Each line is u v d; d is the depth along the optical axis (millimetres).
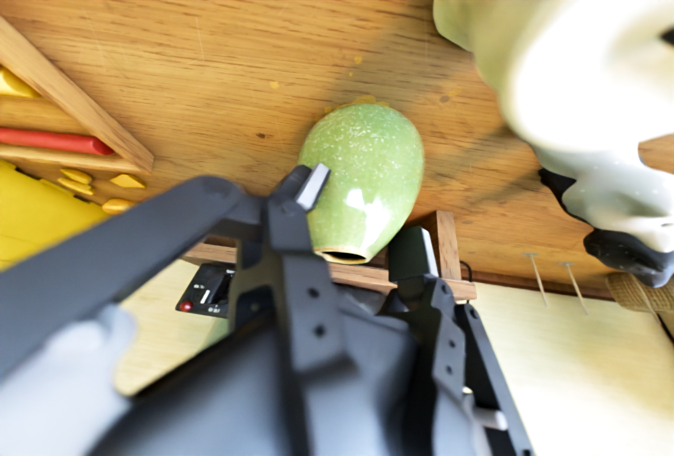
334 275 193
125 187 313
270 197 69
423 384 51
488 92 130
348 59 125
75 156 240
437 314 71
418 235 114
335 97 148
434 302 80
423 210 272
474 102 137
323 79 137
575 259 347
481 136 159
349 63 126
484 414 67
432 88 133
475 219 274
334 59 126
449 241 241
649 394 381
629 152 96
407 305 98
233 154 222
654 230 84
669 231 82
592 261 344
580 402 370
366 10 104
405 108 148
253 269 57
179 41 129
